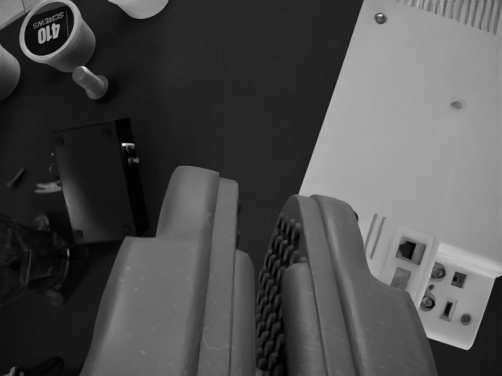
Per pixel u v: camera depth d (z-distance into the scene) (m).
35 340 0.542
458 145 0.368
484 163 0.362
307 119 0.530
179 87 0.558
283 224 0.081
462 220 0.359
